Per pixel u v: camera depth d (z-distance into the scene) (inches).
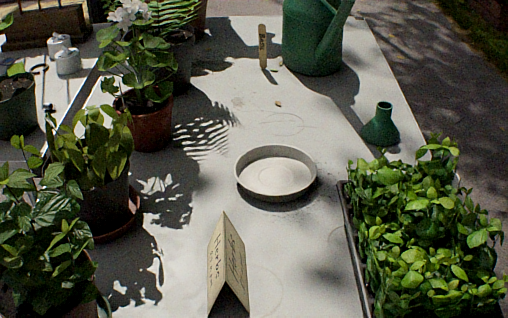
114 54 29.93
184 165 33.54
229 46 48.61
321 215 29.37
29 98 35.65
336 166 33.03
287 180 31.81
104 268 26.40
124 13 27.69
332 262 26.44
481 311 19.93
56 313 19.55
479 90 96.71
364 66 44.64
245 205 30.25
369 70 44.00
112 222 27.89
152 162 33.90
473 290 19.63
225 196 30.94
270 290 25.09
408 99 93.61
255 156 33.64
